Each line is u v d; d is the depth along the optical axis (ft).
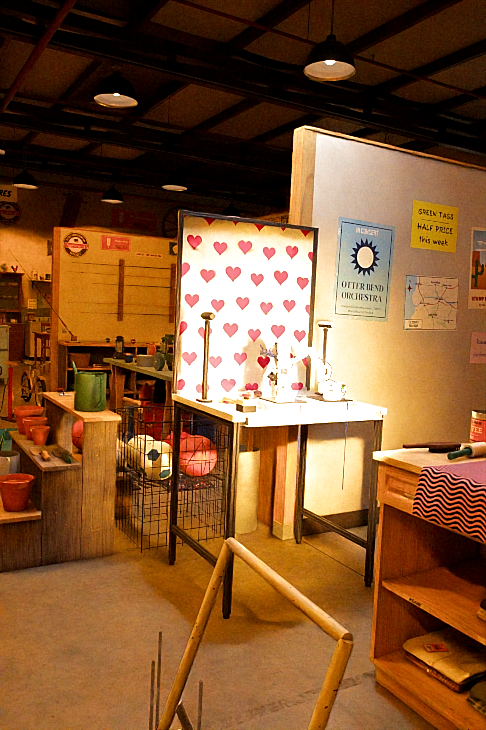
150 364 19.891
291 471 12.044
